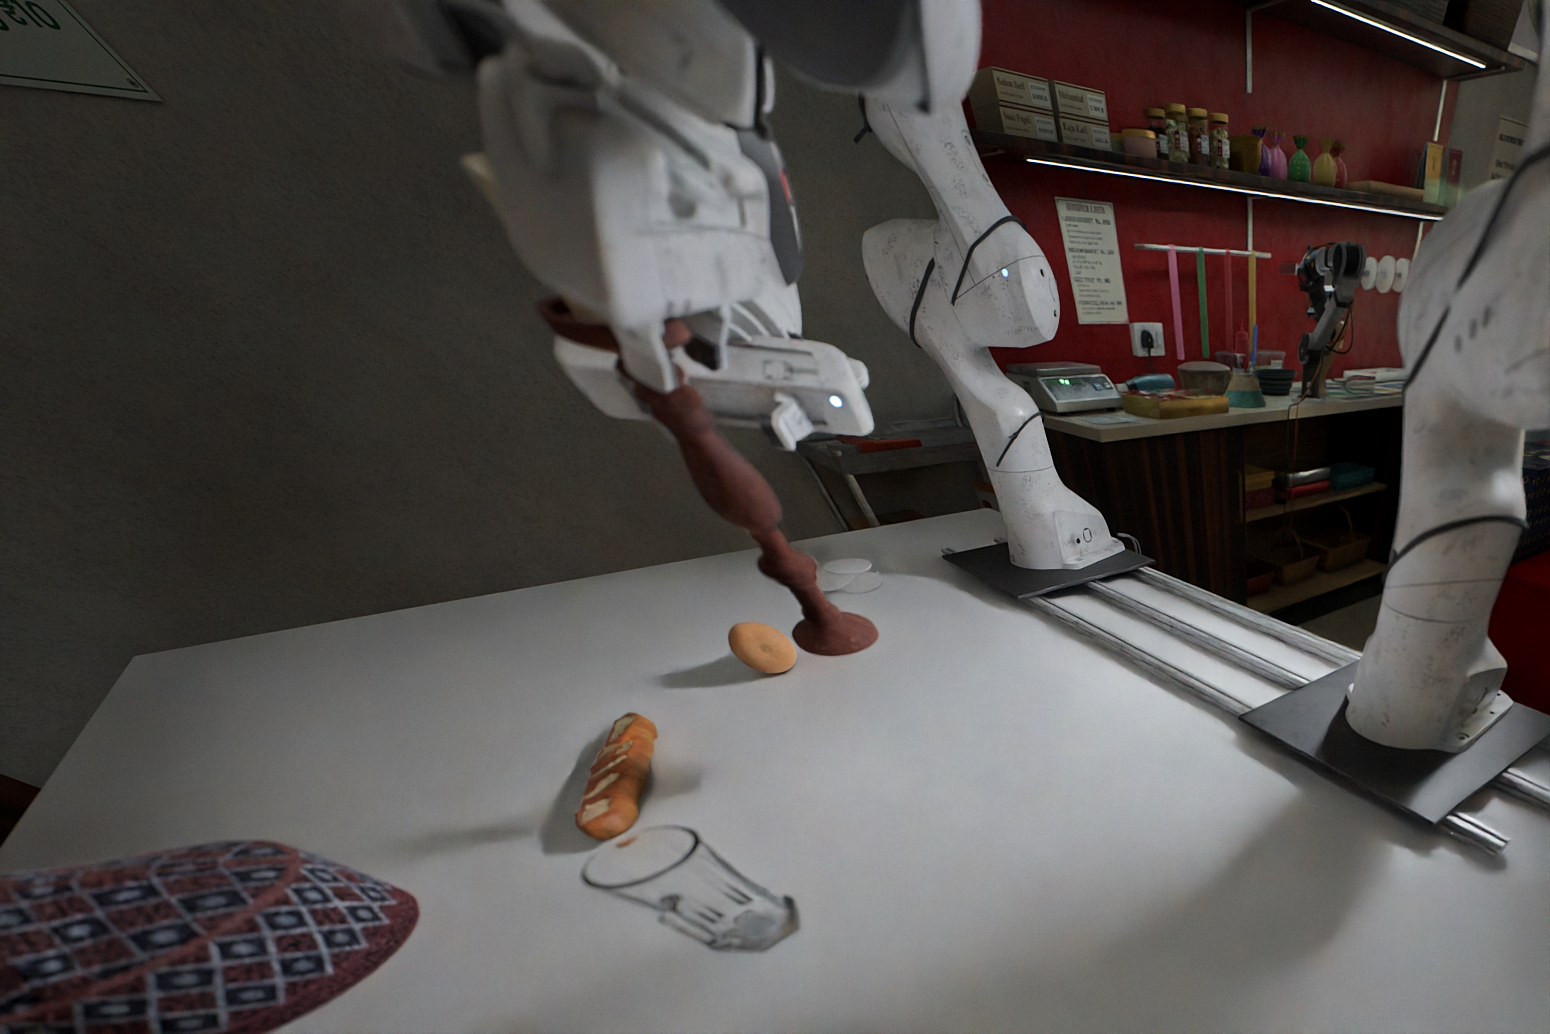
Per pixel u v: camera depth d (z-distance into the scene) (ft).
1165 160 4.772
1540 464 3.611
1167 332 6.225
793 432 1.385
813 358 1.413
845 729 2.024
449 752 1.879
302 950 1.187
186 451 3.254
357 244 3.208
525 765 1.838
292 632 2.465
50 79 2.555
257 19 2.738
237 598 3.638
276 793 1.716
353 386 3.455
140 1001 1.039
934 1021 1.233
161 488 3.272
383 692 2.134
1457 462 1.314
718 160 0.956
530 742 1.928
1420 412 1.271
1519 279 0.910
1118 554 3.160
